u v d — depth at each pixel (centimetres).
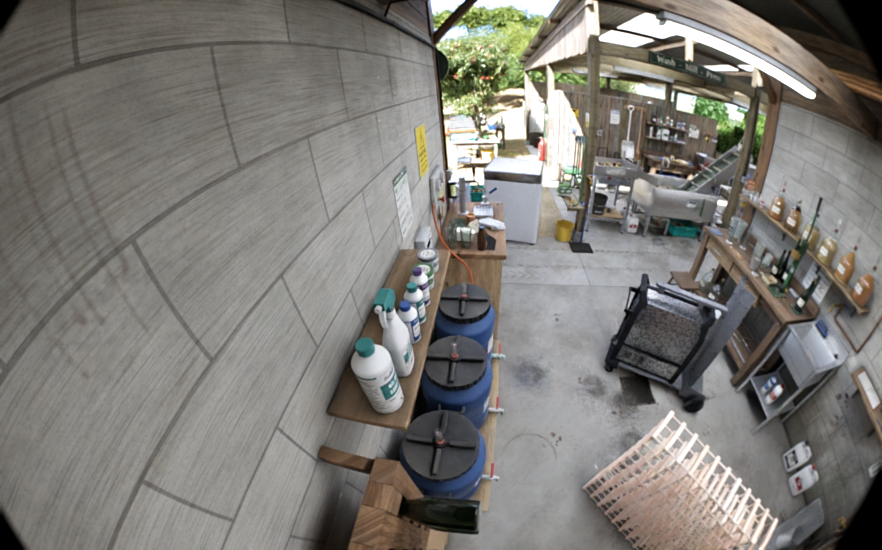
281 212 52.3
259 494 39.6
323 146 64.6
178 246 29.8
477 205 263.8
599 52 227.6
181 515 21.8
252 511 36.4
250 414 42.2
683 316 149.2
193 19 21.9
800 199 102.1
